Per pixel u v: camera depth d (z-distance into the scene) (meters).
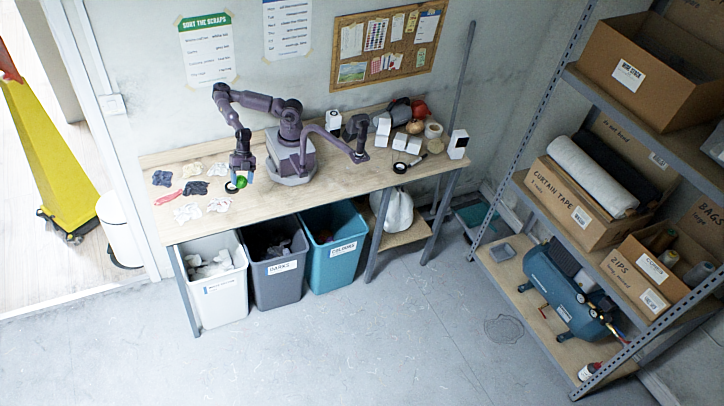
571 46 1.933
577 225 2.193
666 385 2.444
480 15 2.307
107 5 1.685
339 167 2.281
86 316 2.732
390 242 2.710
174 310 2.770
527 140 2.294
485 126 2.948
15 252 2.998
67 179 2.803
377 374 2.560
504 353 2.654
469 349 2.664
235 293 2.507
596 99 1.895
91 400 2.435
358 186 2.205
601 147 2.179
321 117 2.402
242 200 2.133
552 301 2.533
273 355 2.612
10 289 2.830
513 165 2.429
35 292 2.822
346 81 2.296
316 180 2.223
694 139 1.723
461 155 2.322
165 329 2.693
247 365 2.573
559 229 2.268
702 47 1.762
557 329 2.641
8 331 2.661
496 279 2.839
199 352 2.612
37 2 3.104
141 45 1.830
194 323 2.546
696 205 1.924
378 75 2.340
